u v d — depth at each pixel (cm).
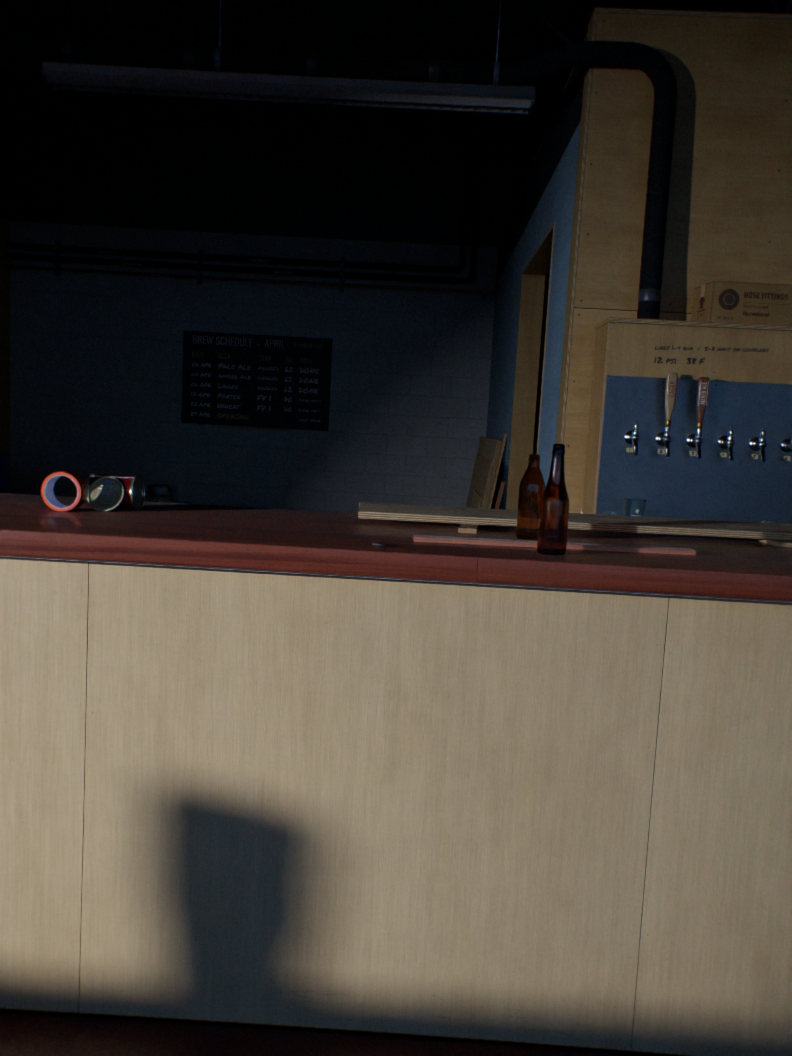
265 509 252.8
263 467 950.8
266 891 203.9
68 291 936.1
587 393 416.3
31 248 922.8
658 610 194.4
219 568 188.4
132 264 921.4
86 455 954.5
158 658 198.6
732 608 193.9
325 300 929.9
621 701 196.9
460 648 196.5
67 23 718.2
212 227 925.0
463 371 934.1
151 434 950.1
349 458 947.3
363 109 866.8
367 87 461.9
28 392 948.8
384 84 461.5
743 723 196.7
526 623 195.5
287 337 933.3
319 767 200.4
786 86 399.4
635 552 203.6
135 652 198.6
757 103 400.5
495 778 199.6
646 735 197.6
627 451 388.9
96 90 474.0
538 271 637.9
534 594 194.8
